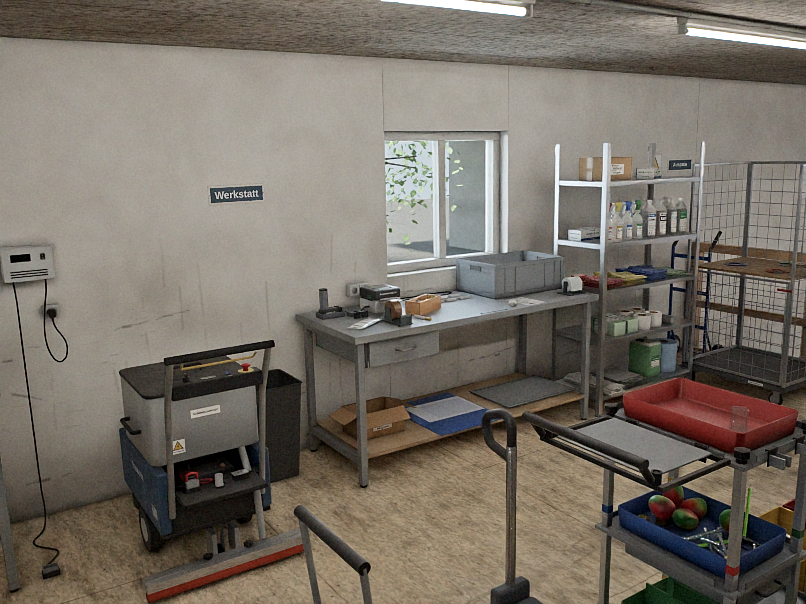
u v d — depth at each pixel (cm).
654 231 502.3
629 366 539.4
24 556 332.8
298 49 396.1
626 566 315.3
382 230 456.6
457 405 467.8
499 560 322.5
